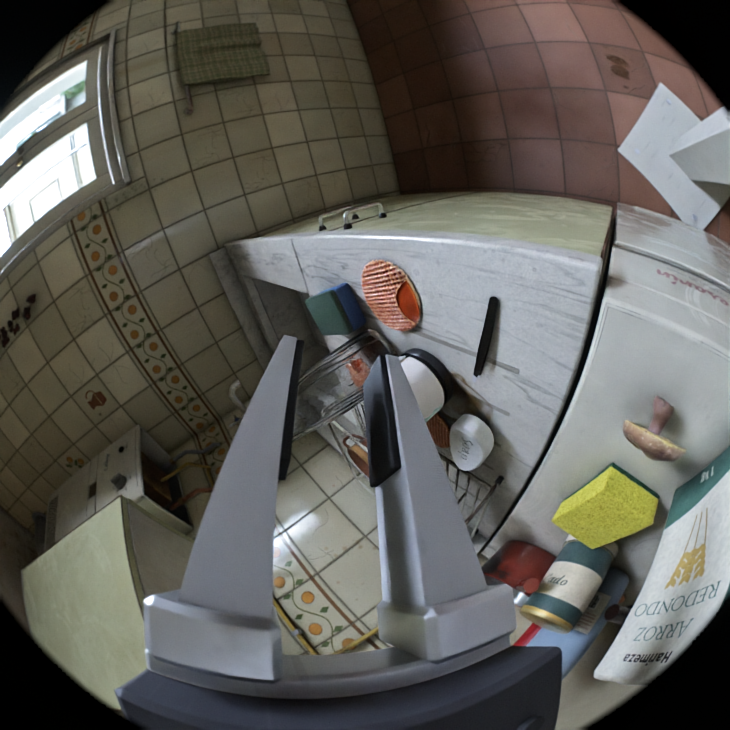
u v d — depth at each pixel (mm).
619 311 110
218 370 933
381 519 54
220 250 774
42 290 397
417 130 889
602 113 340
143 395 754
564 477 203
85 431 605
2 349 297
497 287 192
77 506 415
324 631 357
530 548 294
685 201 275
